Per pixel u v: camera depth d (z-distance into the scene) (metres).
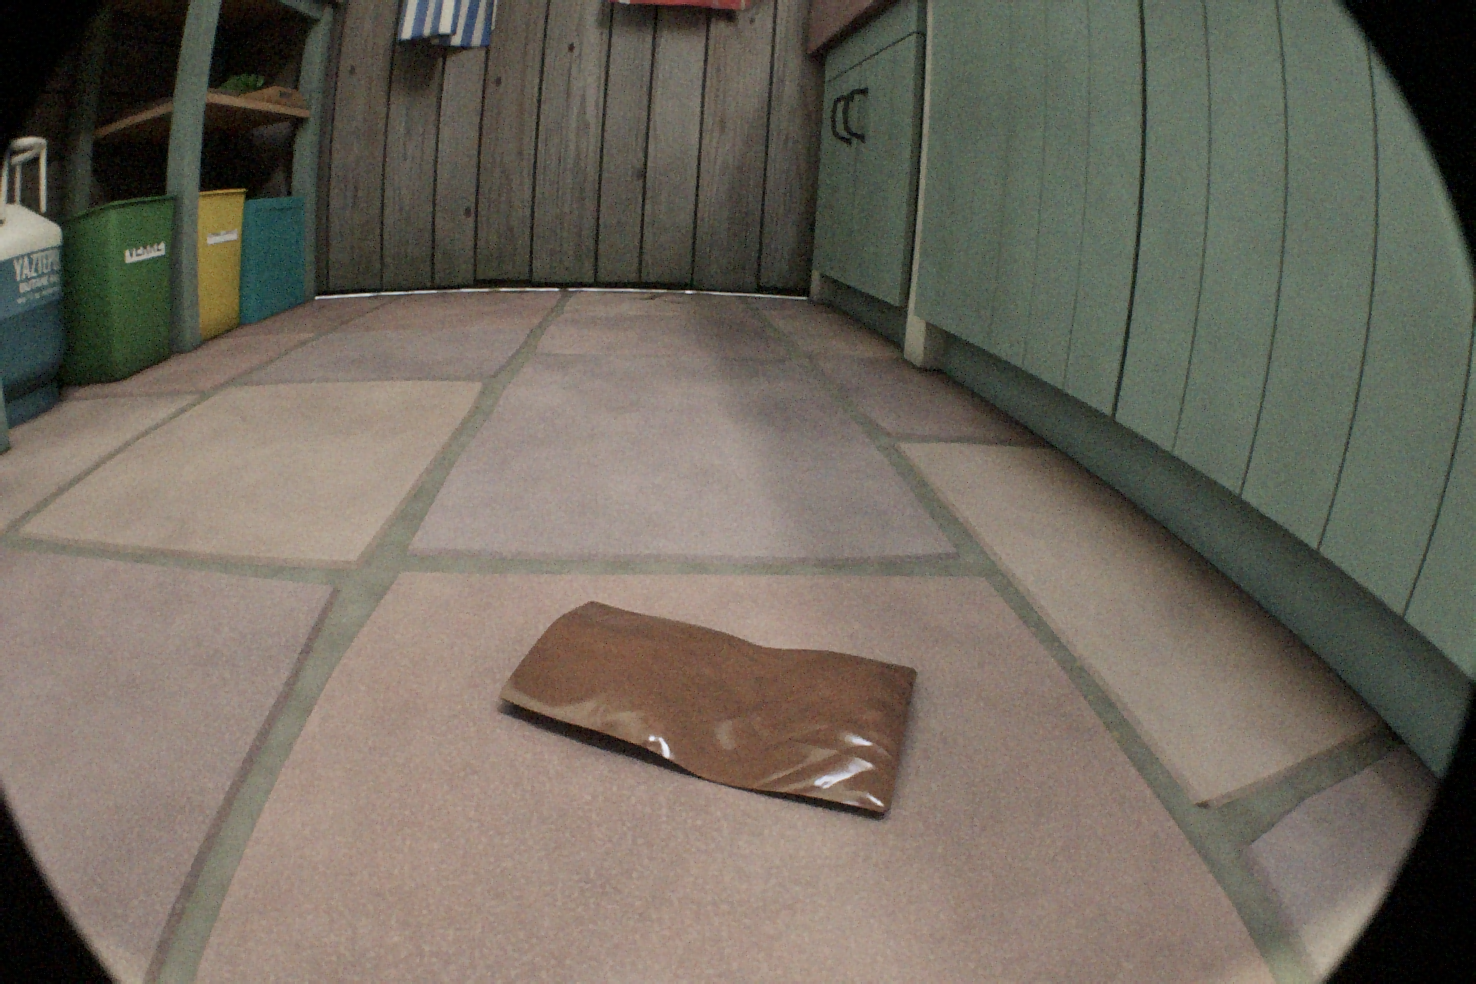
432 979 0.180
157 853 0.187
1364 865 0.184
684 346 1.146
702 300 1.688
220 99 1.007
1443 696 0.227
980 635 0.407
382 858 0.225
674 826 0.265
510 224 1.702
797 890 0.236
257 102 1.163
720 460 0.662
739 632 0.403
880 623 0.418
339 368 0.938
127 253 0.830
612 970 0.197
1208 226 0.421
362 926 0.193
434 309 1.458
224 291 1.214
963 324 0.892
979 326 0.846
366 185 1.609
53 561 0.365
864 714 0.317
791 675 0.352
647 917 0.220
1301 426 0.343
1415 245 0.220
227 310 1.241
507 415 0.754
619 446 0.681
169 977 0.139
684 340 1.195
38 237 0.609
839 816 0.274
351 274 1.691
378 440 0.662
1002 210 0.765
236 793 0.238
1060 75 0.594
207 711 0.277
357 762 0.272
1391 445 0.260
